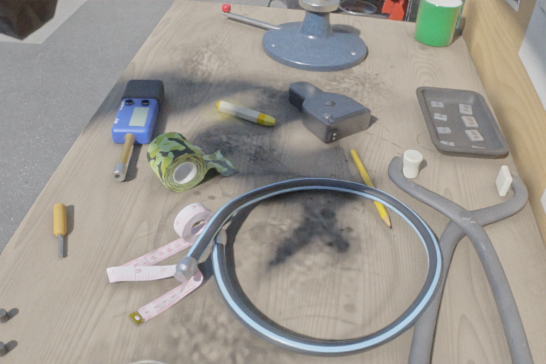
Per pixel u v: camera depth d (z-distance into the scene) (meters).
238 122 0.765
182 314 0.506
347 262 0.568
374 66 0.923
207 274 0.546
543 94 0.641
